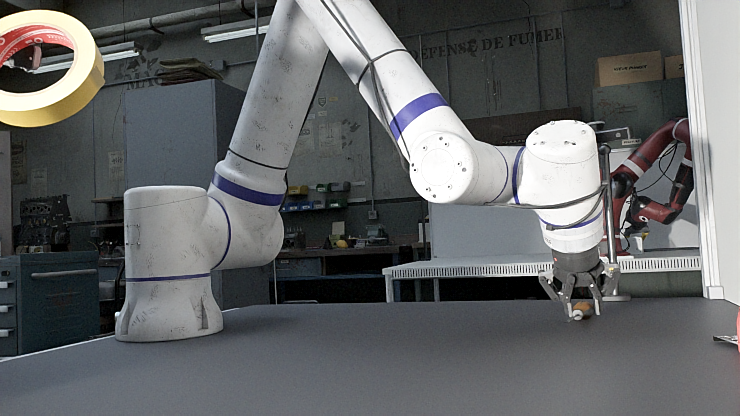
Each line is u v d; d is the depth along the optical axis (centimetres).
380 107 86.3
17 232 552.8
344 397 61.4
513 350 81.8
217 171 125.1
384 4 508.3
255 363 82.2
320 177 520.8
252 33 487.3
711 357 71.1
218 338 107.5
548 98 462.9
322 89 523.4
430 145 83.4
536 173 90.0
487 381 65.1
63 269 263.6
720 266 127.5
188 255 112.4
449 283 481.5
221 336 109.9
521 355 78.2
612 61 414.5
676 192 277.7
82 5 611.7
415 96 87.1
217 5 540.4
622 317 107.4
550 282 103.6
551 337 90.5
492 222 401.8
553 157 85.9
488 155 86.3
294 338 102.9
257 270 336.5
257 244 128.5
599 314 106.3
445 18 491.1
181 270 111.3
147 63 583.1
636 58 410.7
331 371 74.4
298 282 523.4
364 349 88.6
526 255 368.7
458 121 86.9
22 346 241.4
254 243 127.7
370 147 505.8
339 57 95.2
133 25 568.3
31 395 69.8
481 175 83.3
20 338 241.6
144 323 107.7
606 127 407.0
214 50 559.8
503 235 399.4
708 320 98.9
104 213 592.6
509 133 467.3
